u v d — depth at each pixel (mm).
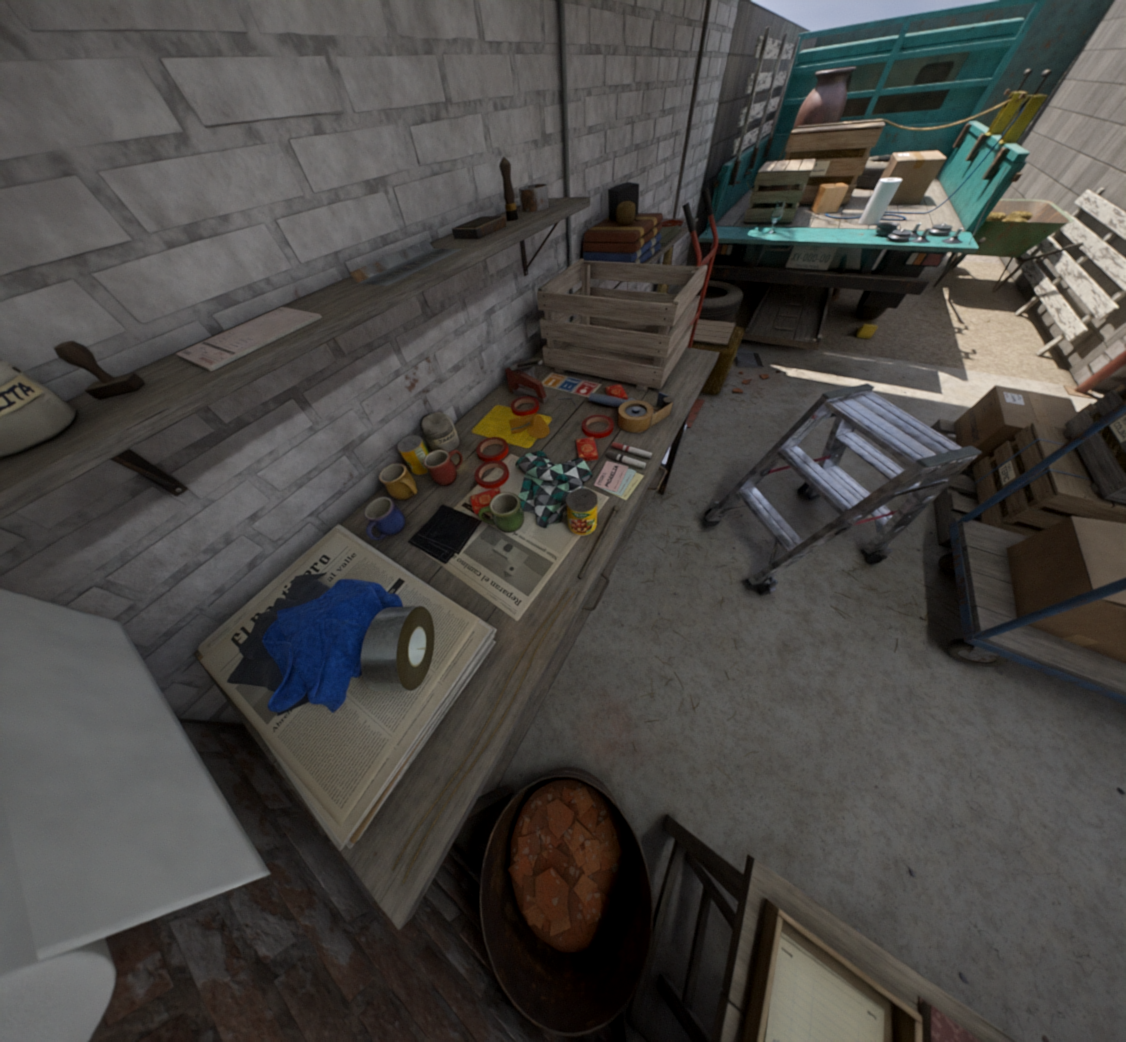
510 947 741
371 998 503
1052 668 1022
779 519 1428
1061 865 921
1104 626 956
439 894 817
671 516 1846
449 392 1110
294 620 639
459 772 543
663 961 901
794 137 2516
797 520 1743
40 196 396
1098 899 875
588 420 1073
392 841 497
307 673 574
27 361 431
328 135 607
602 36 1092
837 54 2860
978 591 1172
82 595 555
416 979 577
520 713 590
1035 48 3669
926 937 874
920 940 872
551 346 1255
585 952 831
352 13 570
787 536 1373
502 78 852
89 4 374
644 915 726
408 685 526
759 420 2274
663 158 1819
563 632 669
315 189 621
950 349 2574
